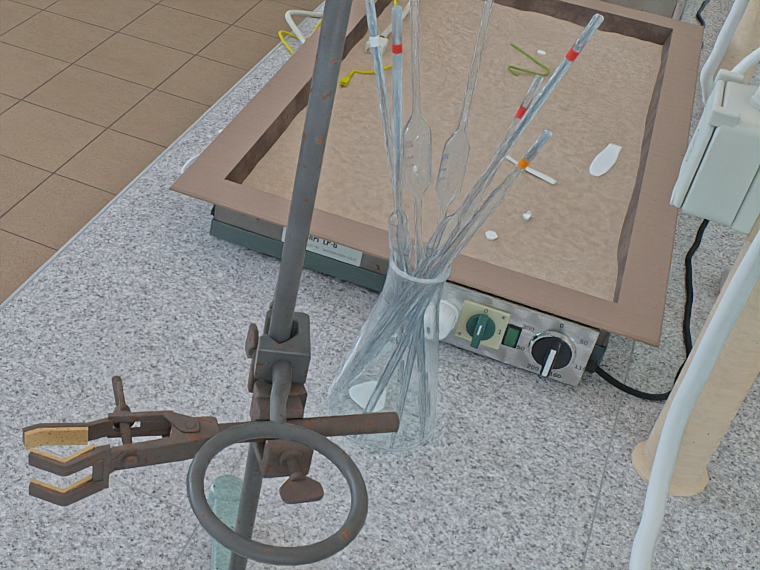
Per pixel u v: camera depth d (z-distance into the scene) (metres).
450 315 1.061
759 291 0.837
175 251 1.190
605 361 1.109
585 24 1.683
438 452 0.981
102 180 2.920
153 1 3.914
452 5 1.700
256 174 1.234
